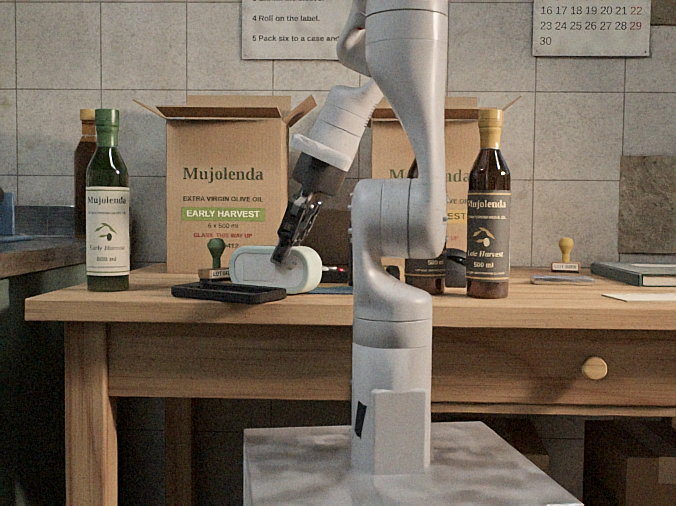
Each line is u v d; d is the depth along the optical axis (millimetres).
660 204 1777
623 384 1120
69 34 1810
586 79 1773
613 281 1455
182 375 1148
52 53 1814
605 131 1779
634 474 1303
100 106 1817
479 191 1136
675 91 1768
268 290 1135
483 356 1125
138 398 1852
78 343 1135
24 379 1284
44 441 1368
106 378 1146
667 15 1754
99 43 1808
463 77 1783
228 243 1525
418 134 857
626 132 1777
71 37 1810
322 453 944
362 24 1053
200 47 1801
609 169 1783
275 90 1800
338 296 1160
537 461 1306
